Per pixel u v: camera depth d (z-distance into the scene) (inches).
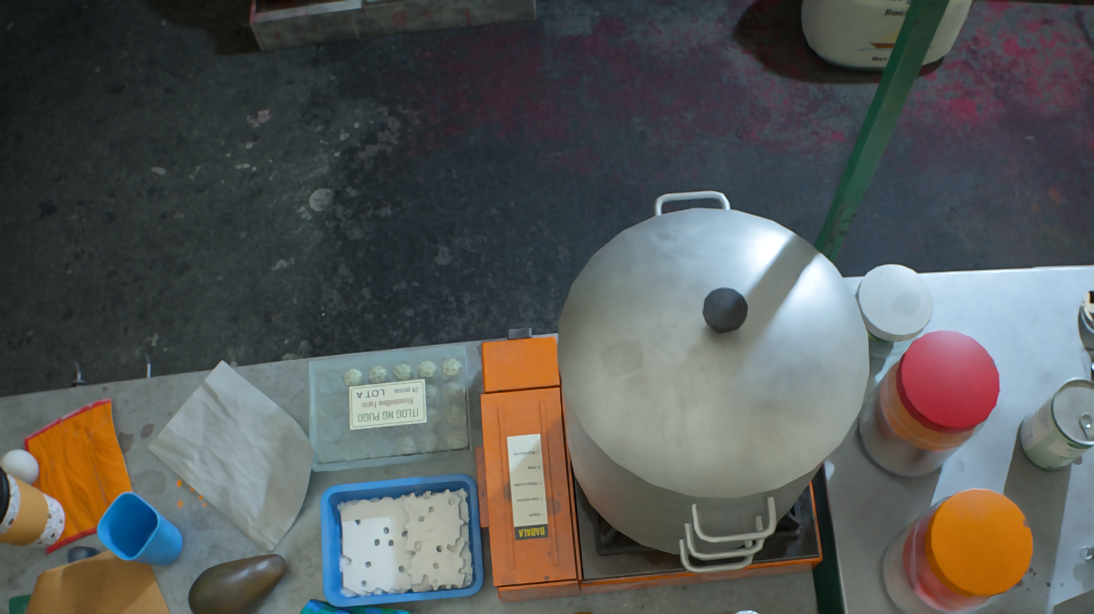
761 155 86.53
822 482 45.75
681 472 31.28
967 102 89.29
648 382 31.08
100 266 81.35
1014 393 45.32
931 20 27.49
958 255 84.98
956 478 44.14
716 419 30.91
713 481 31.35
